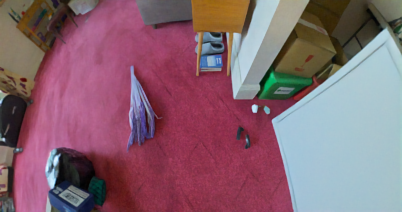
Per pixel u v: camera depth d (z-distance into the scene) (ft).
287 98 2.682
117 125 2.653
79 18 4.802
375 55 0.438
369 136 0.583
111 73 3.156
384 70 0.372
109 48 3.521
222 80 2.953
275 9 0.996
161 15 3.056
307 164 1.639
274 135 2.512
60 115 2.779
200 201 2.164
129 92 2.922
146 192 2.207
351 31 2.065
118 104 2.826
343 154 0.935
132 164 2.379
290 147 2.101
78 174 1.675
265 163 2.339
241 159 2.390
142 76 3.056
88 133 2.587
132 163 2.385
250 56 1.828
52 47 4.330
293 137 1.984
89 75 3.209
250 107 2.729
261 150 2.427
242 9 1.489
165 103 2.799
